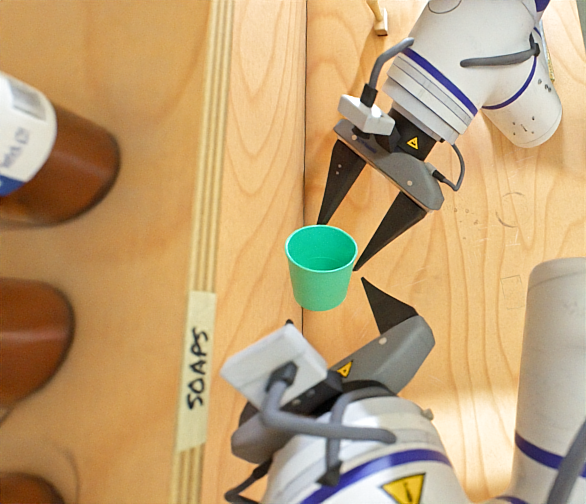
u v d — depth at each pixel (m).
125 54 0.204
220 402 0.433
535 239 0.659
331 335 0.617
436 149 0.698
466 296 0.634
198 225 0.185
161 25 0.209
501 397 0.597
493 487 0.567
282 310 0.572
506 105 0.388
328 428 0.145
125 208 0.184
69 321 0.166
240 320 0.480
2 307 0.146
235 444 0.216
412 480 0.150
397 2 0.776
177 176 0.188
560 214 0.670
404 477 0.150
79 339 0.169
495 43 0.312
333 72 0.735
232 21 0.229
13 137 0.146
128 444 0.159
